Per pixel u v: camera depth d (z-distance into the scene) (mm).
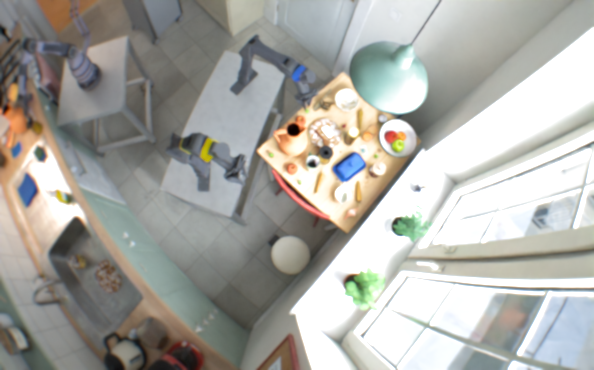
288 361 706
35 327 473
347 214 1622
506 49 1528
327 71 2794
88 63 1285
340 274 1357
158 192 1948
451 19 1625
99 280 1031
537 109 1025
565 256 589
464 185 1541
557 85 900
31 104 1025
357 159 1709
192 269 1837
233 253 1989
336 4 2120
